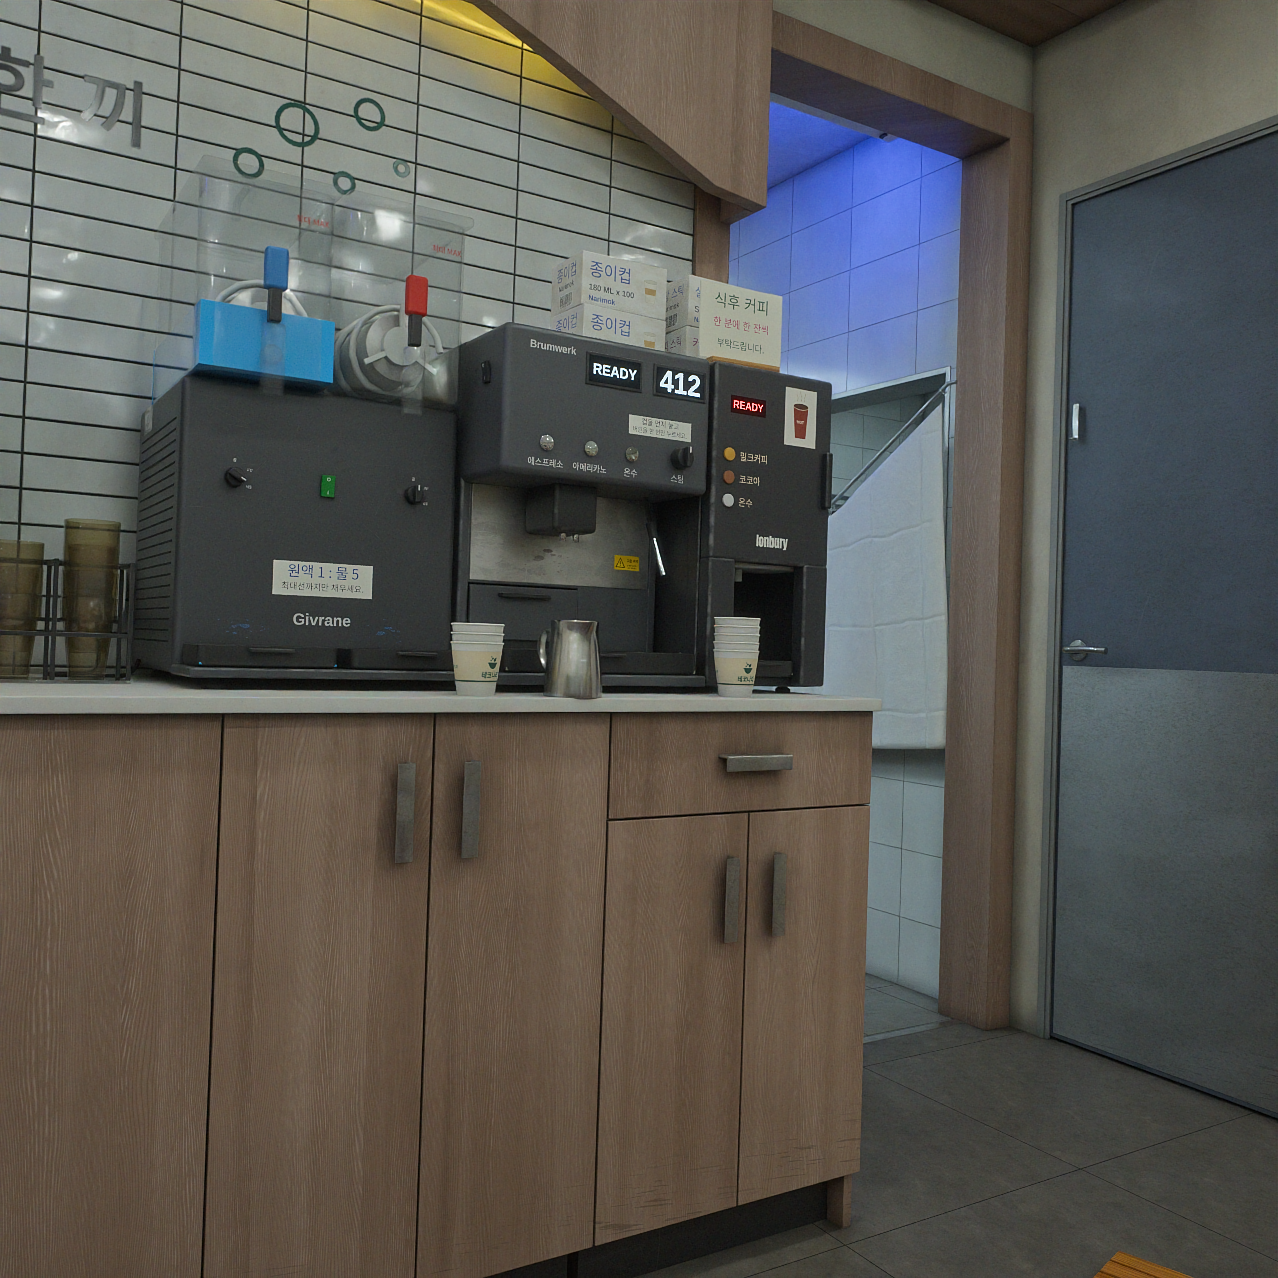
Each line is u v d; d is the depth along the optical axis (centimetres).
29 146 187.1
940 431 324.2
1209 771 264.8
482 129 228.7
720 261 257.7
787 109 349.4
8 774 129.2
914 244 348.6
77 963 133.0
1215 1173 223.2
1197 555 269.2
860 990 196.2
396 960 153.1
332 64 213.0
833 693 355.0
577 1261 174.7
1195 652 268.8
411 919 154.1
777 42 265.9
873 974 352.3
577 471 180.6
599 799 169.2
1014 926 308.4
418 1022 154.7
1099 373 293.4
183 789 139.0
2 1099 129.1
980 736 308.5
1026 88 312.2
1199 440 269.8
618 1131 171.2
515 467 175.1
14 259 186.0
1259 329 258.7
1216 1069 260.9
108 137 193.2
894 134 306.9
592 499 187.2
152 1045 137.3
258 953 143.7
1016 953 307.5
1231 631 261.7
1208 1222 203.6
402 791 150.7
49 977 131.5
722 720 180.8
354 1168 150.2
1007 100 308.3
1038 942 301.7
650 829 173.9
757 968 184.6
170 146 198.3
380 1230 152.1
